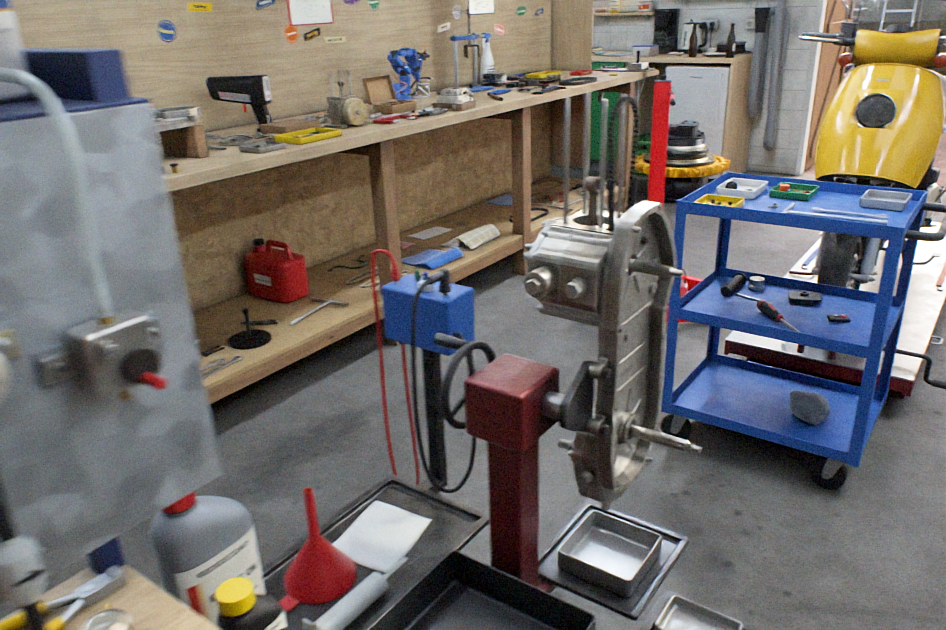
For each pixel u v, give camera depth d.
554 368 0.954
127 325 0.472
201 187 2.929
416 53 3.777
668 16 5.742
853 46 2.749
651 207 0.924
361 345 3.183
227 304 3.073
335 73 3.370
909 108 2.530
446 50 3.961
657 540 1.159
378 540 1.132
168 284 0.523
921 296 3.021
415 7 3.705
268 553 1.988
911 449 2.327
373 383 2.859
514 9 4.384
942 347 2.971
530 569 1.021
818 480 2.158
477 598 1.013
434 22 3.840
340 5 3.315
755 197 2.201
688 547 1.952
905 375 2.415
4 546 0.439
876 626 1.689
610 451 0.980
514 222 3.834
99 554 0.758
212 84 2.765
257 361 2.568
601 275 0.954
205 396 0.568
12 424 0.456
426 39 3.817
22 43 2.317
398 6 3.608
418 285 1.145
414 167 3.939
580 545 1.183
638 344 1.036
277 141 2.613
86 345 0.453
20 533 0.473
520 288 3.743
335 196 3.520
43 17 2.351
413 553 1.105
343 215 3.587
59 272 0.461
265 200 3.194
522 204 3.768
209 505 0.892
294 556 1.107
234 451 2.453
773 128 5.565
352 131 2.785
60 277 0.462
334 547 1.055
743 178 2.362
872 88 2.591
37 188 0.440
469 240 3.643
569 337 3.183
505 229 3.935
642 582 1.109
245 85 2.758
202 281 3.019
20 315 0.447
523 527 0.978
